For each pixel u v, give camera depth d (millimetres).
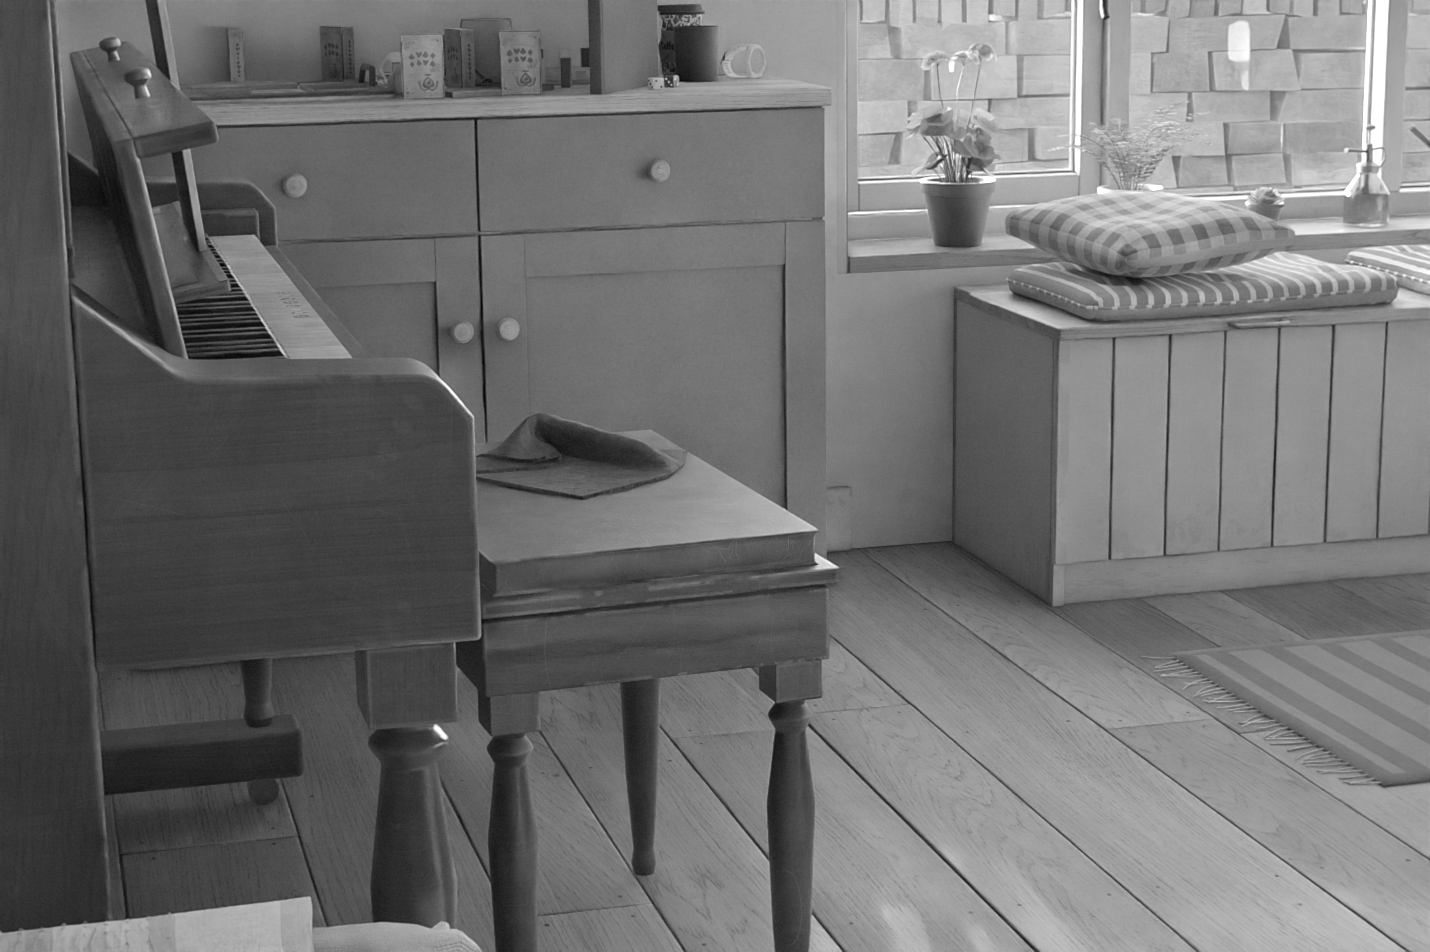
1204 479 4129
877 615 4078
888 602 4155
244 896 2937
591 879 2974
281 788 3303
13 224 1648
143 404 1694
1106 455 4076
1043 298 4211
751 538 2396
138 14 4011
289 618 1750
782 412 3965
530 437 2724
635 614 2361
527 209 3787
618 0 3812
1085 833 3100
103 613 1716
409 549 1762
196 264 2221
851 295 4412
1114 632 3963
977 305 4323
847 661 3829
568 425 2714
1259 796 3221
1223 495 4145
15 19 1623
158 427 1700
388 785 1819
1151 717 3542
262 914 1271
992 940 2780
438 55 3732
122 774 3157
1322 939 2771
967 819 3153
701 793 3260
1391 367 4176
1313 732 3450
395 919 1828
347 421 1732
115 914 2889
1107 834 3096
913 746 3433
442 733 1826
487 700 2345
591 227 3837
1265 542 4183
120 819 3196
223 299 2432
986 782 3286
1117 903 2879
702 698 3658
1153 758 3371
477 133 3744
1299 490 4179
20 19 1623
